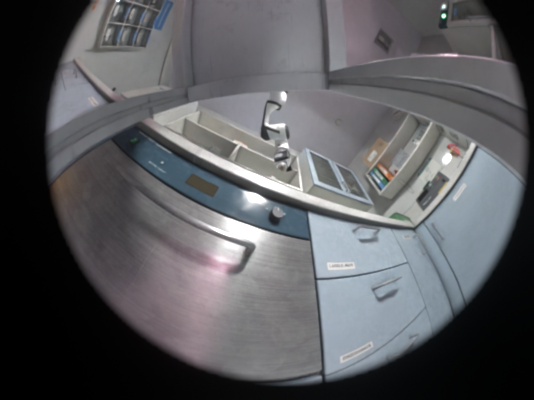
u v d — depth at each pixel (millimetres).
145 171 200
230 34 232
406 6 945
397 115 1672
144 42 765
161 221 153
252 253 199
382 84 103
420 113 60
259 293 137
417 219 552
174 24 175
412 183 1113
